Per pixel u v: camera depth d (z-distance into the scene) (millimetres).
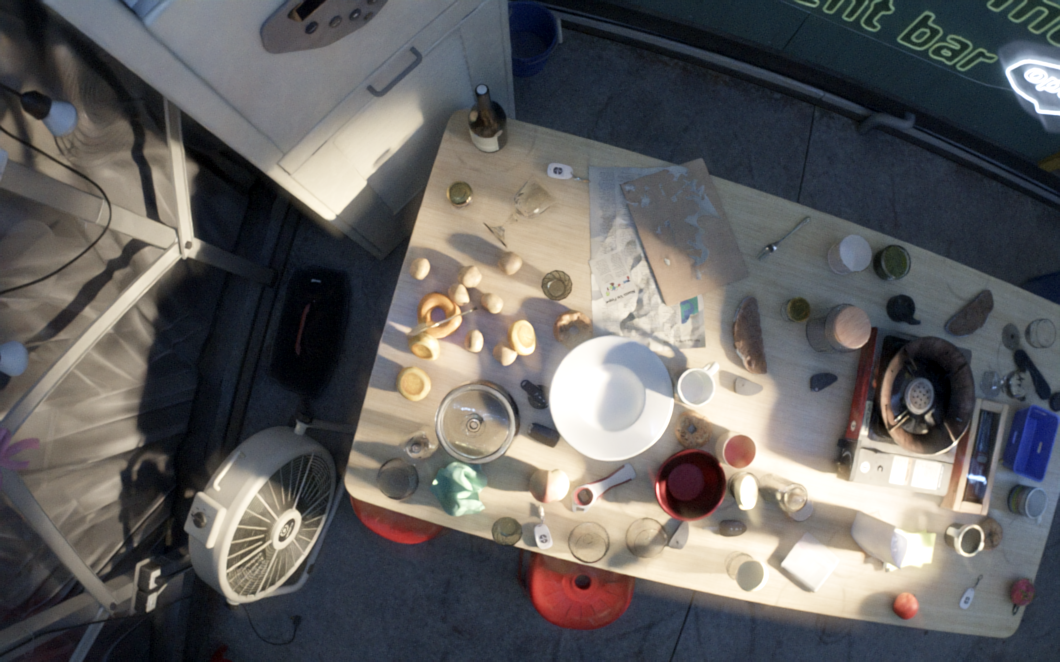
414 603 2303
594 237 1628
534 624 2298
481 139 1539
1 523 2313
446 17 1291
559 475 1533
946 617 1561
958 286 1621
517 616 2300
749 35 2142
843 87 2276
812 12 1877
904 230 2389
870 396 1515
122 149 2195
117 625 2289
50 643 2278
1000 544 1573
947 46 1751
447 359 1611
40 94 875
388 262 2382
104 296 2377
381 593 2305
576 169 1640
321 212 1596
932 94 2051
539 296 1620
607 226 1630
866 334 1456
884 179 2402
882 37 1857
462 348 1612
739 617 2296
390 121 1519
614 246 1627
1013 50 1610
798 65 2186
